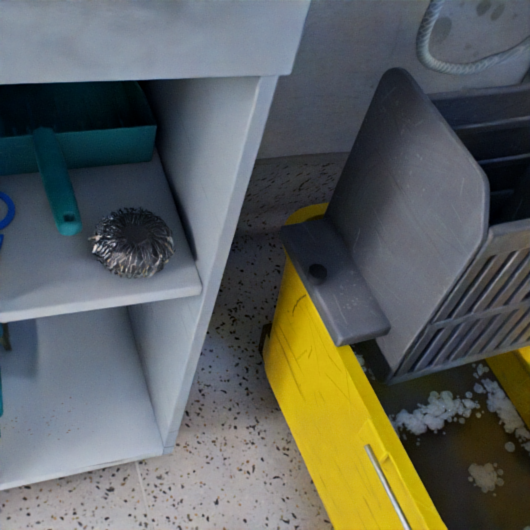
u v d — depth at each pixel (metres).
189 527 0.990
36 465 0.880
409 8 1.077
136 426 0.938
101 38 0.405
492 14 1.139
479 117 0.755
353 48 1.105
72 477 0.998
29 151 0.688
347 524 0.889
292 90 1.134
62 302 0.629
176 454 1.049
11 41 0.389
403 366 0.804
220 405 1.112
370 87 1.182
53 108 0.767
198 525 0.994
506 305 0.778
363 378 0.760
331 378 0.835
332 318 0.775
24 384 0.940
